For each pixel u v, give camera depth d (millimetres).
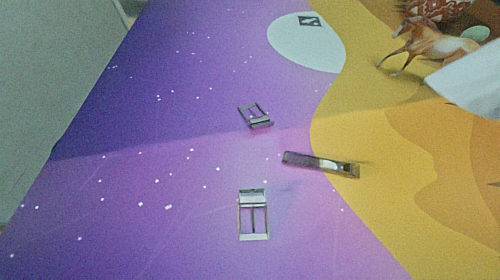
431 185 360
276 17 653
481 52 189
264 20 639
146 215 307
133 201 317
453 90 203
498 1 1112
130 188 328
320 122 425
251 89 467
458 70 200
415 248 303
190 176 345
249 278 271
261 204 307
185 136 388
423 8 608
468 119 453
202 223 305
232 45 557
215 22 616
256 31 602
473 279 285
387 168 374
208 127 402
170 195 326
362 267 286
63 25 742
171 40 554
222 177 347
